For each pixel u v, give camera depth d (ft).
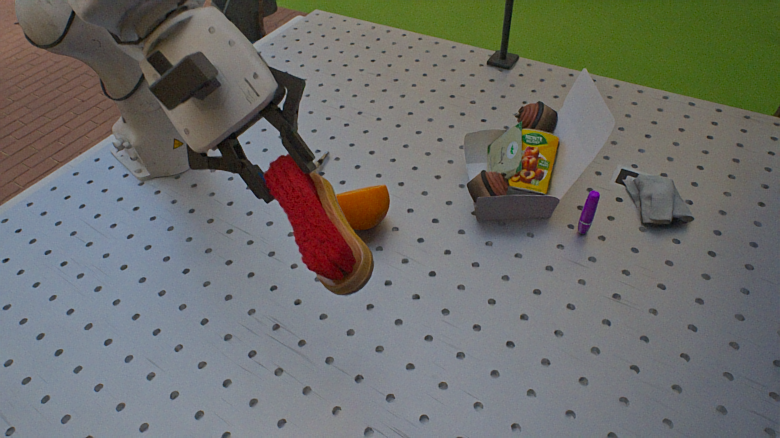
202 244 2.813
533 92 3.671
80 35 2.452
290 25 4.719
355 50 4.266
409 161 3.190
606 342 2.222
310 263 1.326
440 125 3.434
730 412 1.975
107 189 3.223
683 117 3.302
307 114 3.643
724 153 3.029
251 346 2.336
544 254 2.590
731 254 2.506
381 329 2.349
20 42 11.602
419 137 3.357
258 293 2.547
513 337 2.272
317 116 3.616
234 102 1.423
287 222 2.887
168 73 1.225
